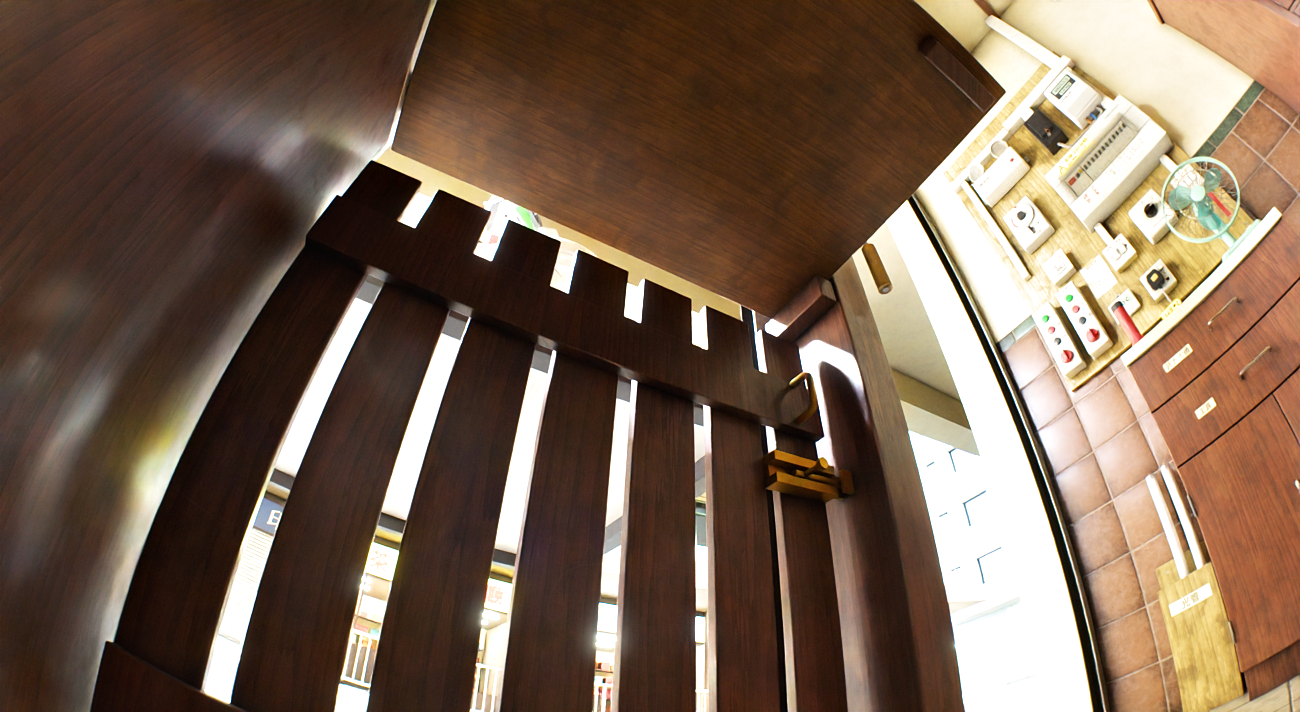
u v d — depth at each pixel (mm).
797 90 579
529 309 520
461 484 385
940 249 1908
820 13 511
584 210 707
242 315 350
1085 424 1117
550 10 518
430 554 335
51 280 112
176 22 141
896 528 498
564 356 527
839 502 590
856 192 673
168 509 233
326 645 249
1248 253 628
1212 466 600
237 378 324
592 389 518
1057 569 1007
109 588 165
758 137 625
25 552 90
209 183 232
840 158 639
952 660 405
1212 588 557
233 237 291
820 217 704
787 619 454
